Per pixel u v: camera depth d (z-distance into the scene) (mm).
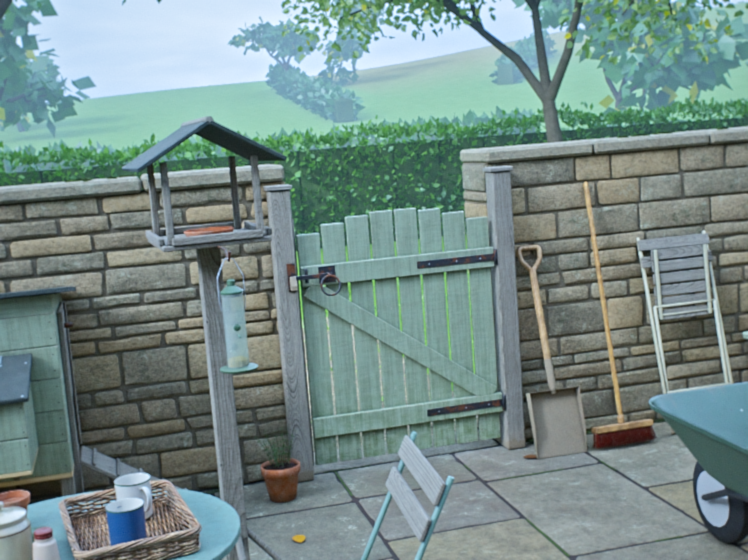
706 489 3862
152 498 2591
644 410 5417
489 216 5031
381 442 4992
